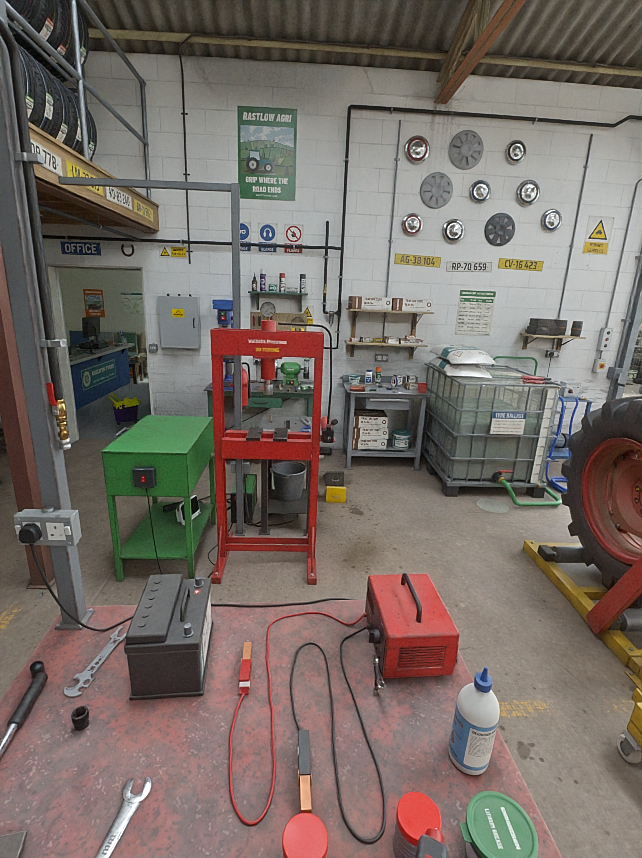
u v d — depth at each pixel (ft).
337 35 12.517
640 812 5.154
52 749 2.928
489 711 2.738
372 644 3.972
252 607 4.385
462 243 15.251
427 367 16.510
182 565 9.650
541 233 15.256
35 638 7.442
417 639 3.461
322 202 14.684
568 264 15.534
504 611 8.590
